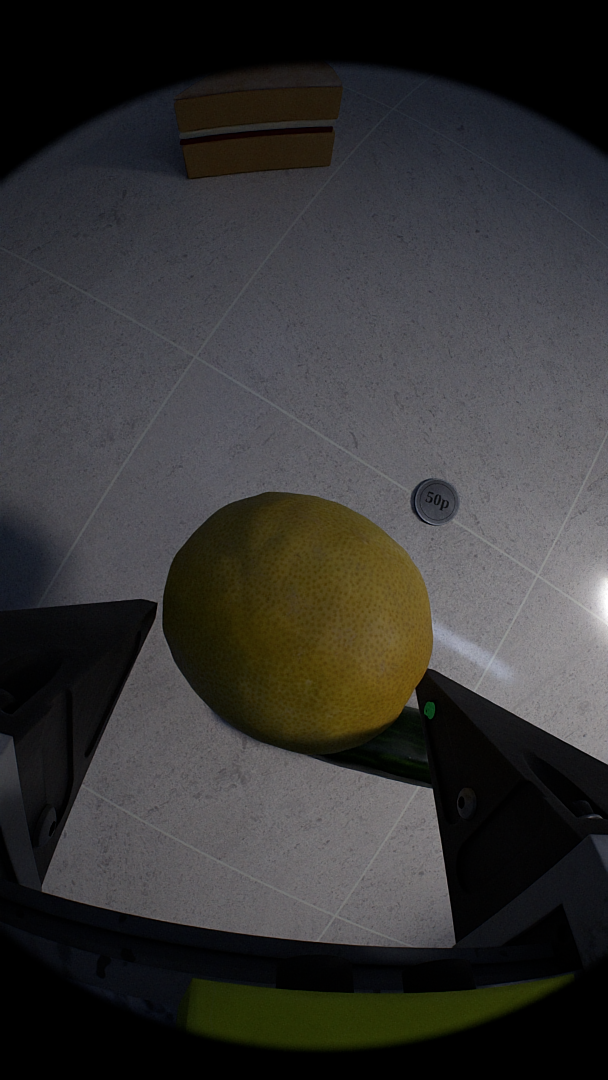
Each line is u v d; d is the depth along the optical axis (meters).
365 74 0.252
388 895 0.238
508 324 0.255
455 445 0.249
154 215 0.234
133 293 0.232
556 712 0.251
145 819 0.225
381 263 0.247
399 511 0.244
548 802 0.061
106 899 0.221
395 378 0.246
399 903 0.239
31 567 0.223
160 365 0.232
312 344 0.242
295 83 0.180
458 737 0.090
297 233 0.243
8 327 0.224
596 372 0.261
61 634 0.071
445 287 0.251
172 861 0.226
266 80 0.178
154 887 0.224
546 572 0.253
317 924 0.233
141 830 0.225
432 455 0.247
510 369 0.254
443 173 0.254
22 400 0.224
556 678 0.252
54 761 0.057
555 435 0.256
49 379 0.226
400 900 0.239
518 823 0.066
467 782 0.082
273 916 0.231
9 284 0.224
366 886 0.237
